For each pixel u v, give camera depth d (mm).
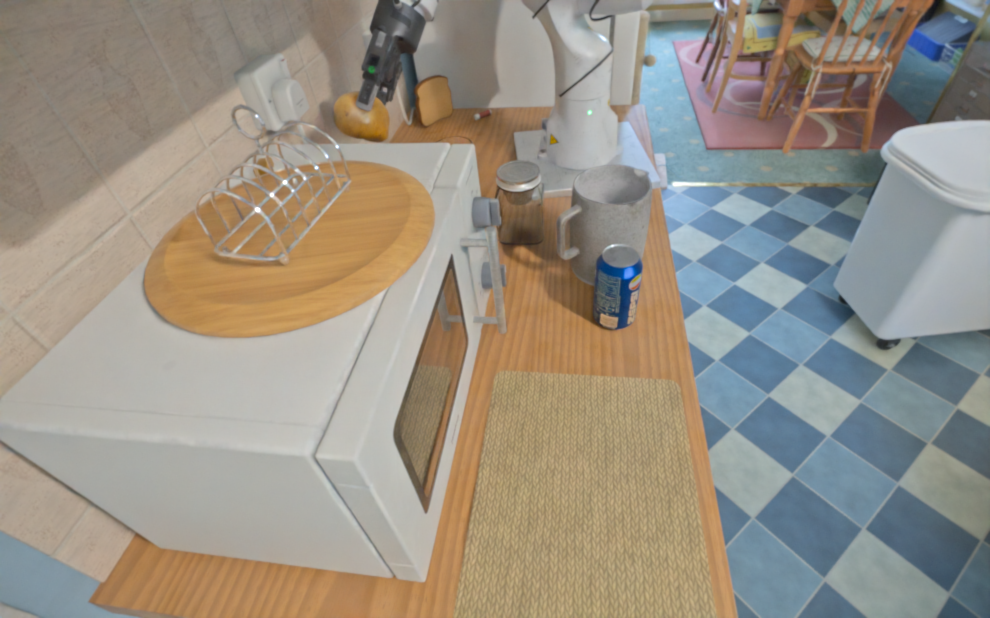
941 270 1455
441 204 529
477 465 583
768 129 3011
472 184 625
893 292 1588
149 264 464
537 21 1216
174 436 337
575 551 502
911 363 1709
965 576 1237
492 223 644
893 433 1527
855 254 1739
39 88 439
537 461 576
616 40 1222
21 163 427
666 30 4586
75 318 478
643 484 547
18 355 430
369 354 380
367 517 381
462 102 1384
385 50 681
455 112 1342
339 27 966
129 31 523
